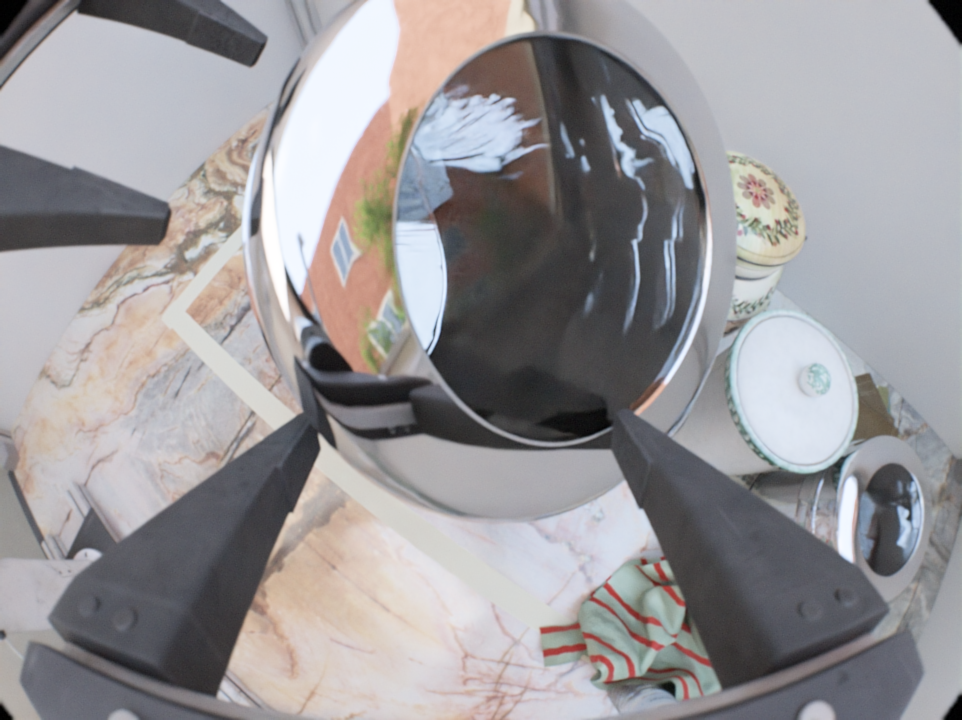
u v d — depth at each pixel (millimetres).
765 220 317
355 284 81
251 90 677
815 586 56
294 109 69
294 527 492
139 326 586
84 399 551
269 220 72
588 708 415
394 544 485
